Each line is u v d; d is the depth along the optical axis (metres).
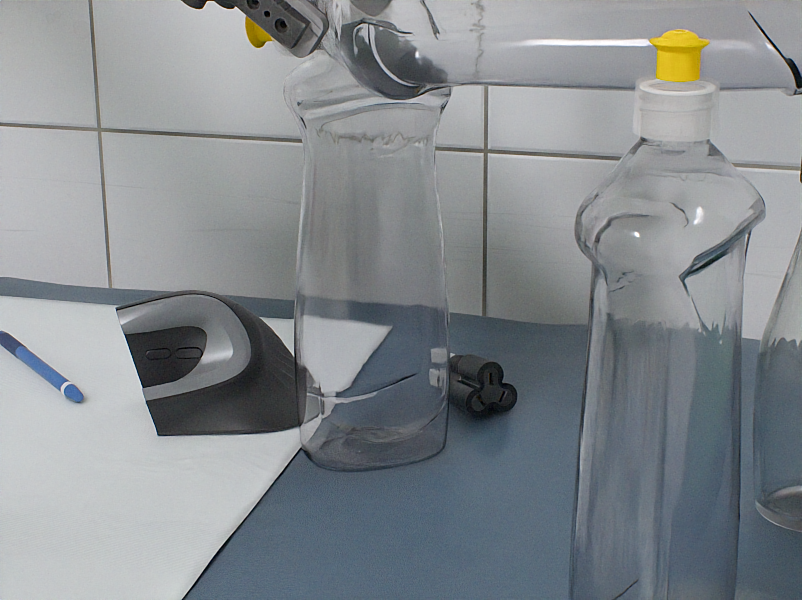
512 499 0.852
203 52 1.186
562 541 0.807
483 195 1.165
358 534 0.815
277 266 1.226
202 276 1.245
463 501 0.850
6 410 0.967
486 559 0.790
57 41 1.213
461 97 1.146
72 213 1.257
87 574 0.775
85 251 1.264
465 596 0.756
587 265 1.162
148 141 1.220
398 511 0.839
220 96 1.194
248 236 1.224
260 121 1.192
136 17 1.191
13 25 1.218
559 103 1.130
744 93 1.094
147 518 0.830
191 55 1.189
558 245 1.163
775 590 0.762
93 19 1.200
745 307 1.142
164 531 0.815
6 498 0.854
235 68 1.183
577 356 1.053
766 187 1.111
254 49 1.175
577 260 1.163
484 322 1.122
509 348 1.072
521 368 1.034
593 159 1.136
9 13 1.216
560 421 0.950
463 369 0.962
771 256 1.125
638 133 1.122
